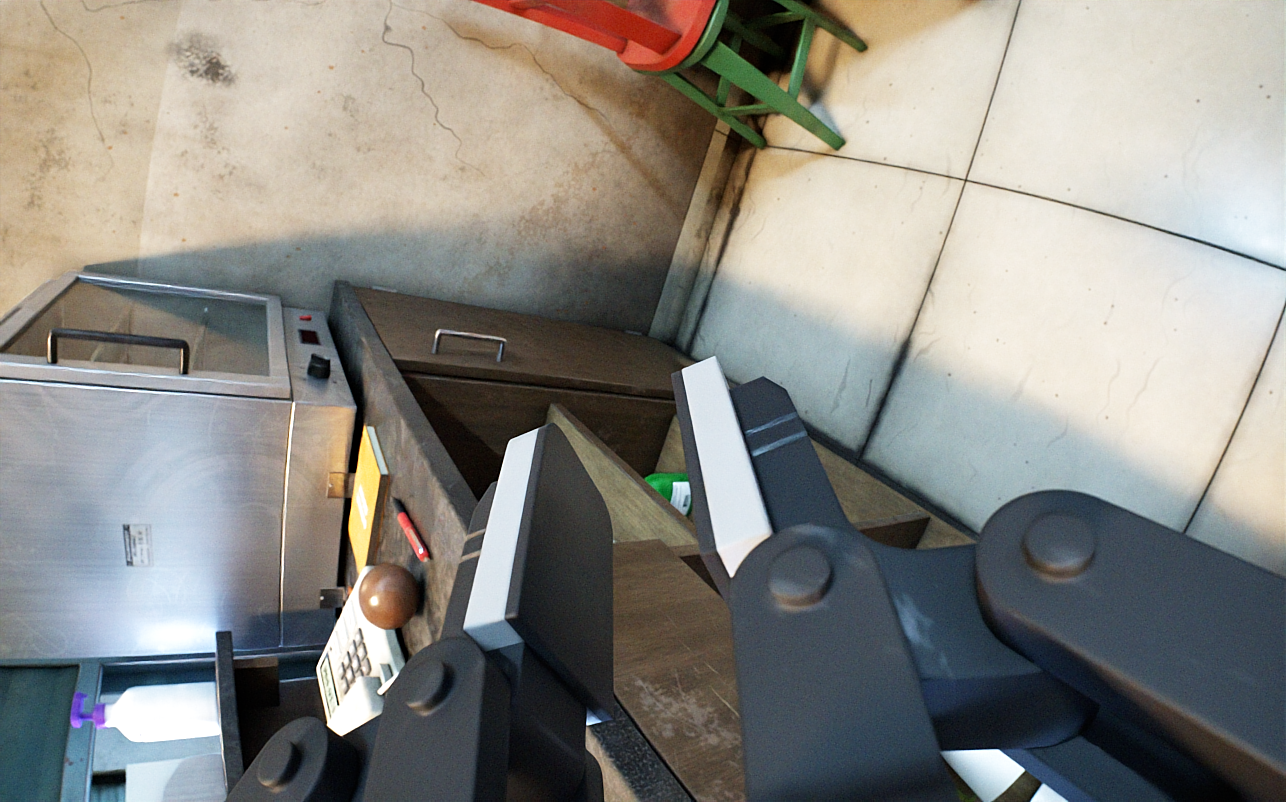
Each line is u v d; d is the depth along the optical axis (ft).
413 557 1.805
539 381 3.058
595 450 2.751
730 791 0.957
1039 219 2.945
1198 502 2.239
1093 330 2.707
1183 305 2.330
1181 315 2.338
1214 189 2.177
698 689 1.204
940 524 3.069
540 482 0.240
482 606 0.190
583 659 0.213
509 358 3.137
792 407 0.228
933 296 3.489
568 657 0.202
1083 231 2.744
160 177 2.669
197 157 2.750
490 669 0.165
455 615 0.212
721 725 1.117
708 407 0.229
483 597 0.193
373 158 3.357
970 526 3.216
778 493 0.194
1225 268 2.157
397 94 3.265
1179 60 2.246
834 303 4.092
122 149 2.481
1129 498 2.516
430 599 1.664
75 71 2.160
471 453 2.952
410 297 3.762
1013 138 3.051
